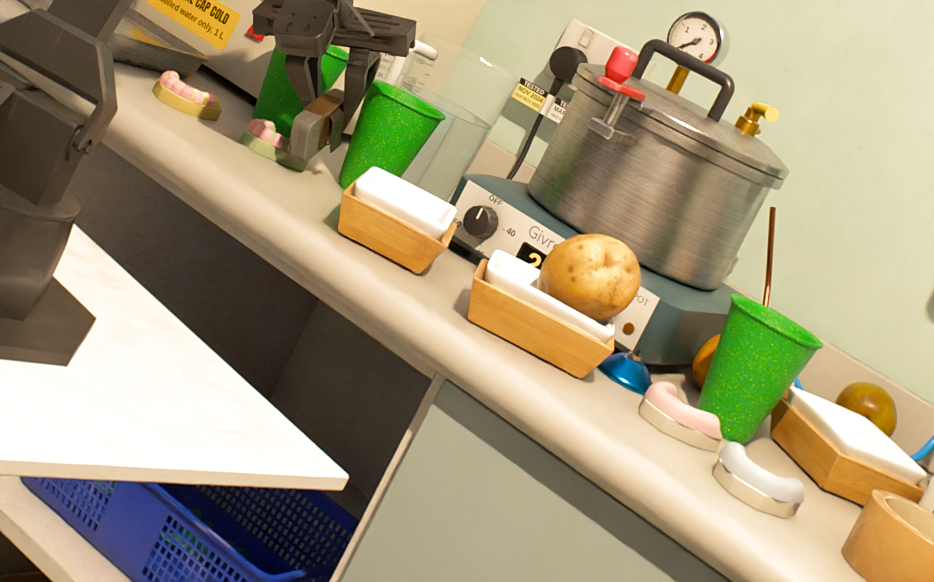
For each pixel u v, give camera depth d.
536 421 1.171
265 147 1.505
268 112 1.621
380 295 1.259
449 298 1.320
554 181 1.497
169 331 1.183
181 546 1.419
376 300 1.258
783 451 1.375
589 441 1.150
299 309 1.978
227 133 1.527
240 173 1.389
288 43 1.389
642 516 1.128
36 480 1.511
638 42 1.863
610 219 1.453
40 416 0.935
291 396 1.996
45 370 1.003
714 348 1.428
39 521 1.468
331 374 1.974
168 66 1.656
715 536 1.090
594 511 1.158
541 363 1.260
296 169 1.521
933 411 1.606
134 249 1.677
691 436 1.238
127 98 1.460
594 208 1.460
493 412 1.214
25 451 0.882
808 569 1.074
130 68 1.603
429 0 1.790
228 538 1.618
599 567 1.148
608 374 1.322
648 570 1.130
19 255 1.015
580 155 1.483
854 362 1.654
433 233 1.332
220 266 1.809
